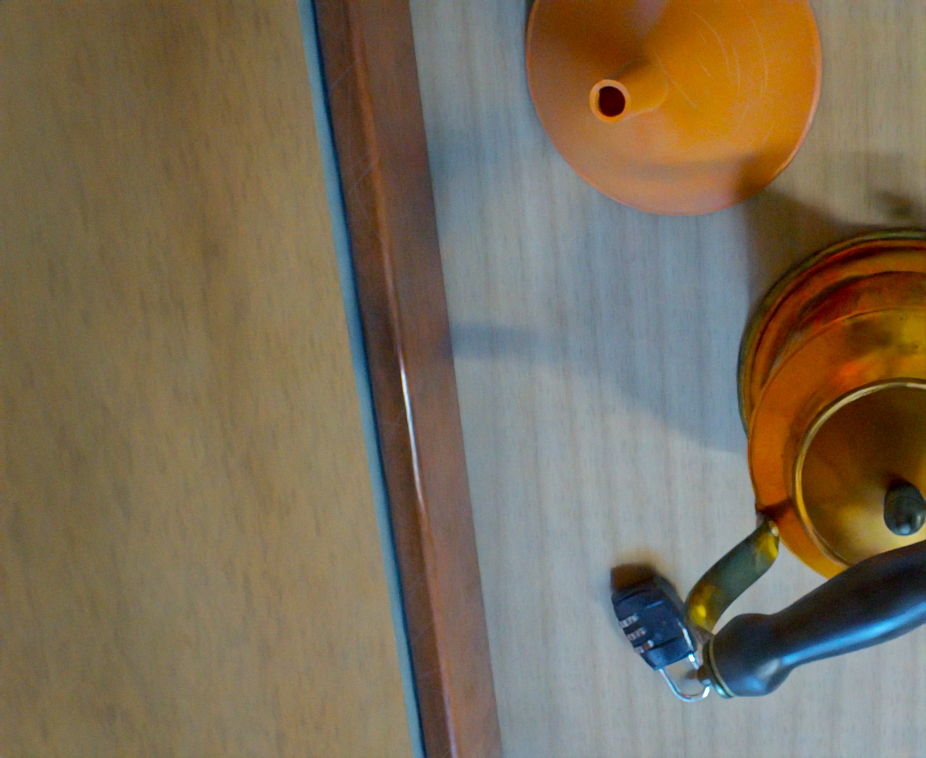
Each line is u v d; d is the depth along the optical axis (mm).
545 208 460
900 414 361
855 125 441
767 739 533
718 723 533
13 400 243
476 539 511
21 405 245
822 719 528
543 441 493
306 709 366
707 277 464
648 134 391
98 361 269
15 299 243
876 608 295
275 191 347
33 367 248
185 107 302
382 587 421
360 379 434
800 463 374
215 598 316
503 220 463
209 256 313
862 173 446
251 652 334
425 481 451
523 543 510
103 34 270
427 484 452
